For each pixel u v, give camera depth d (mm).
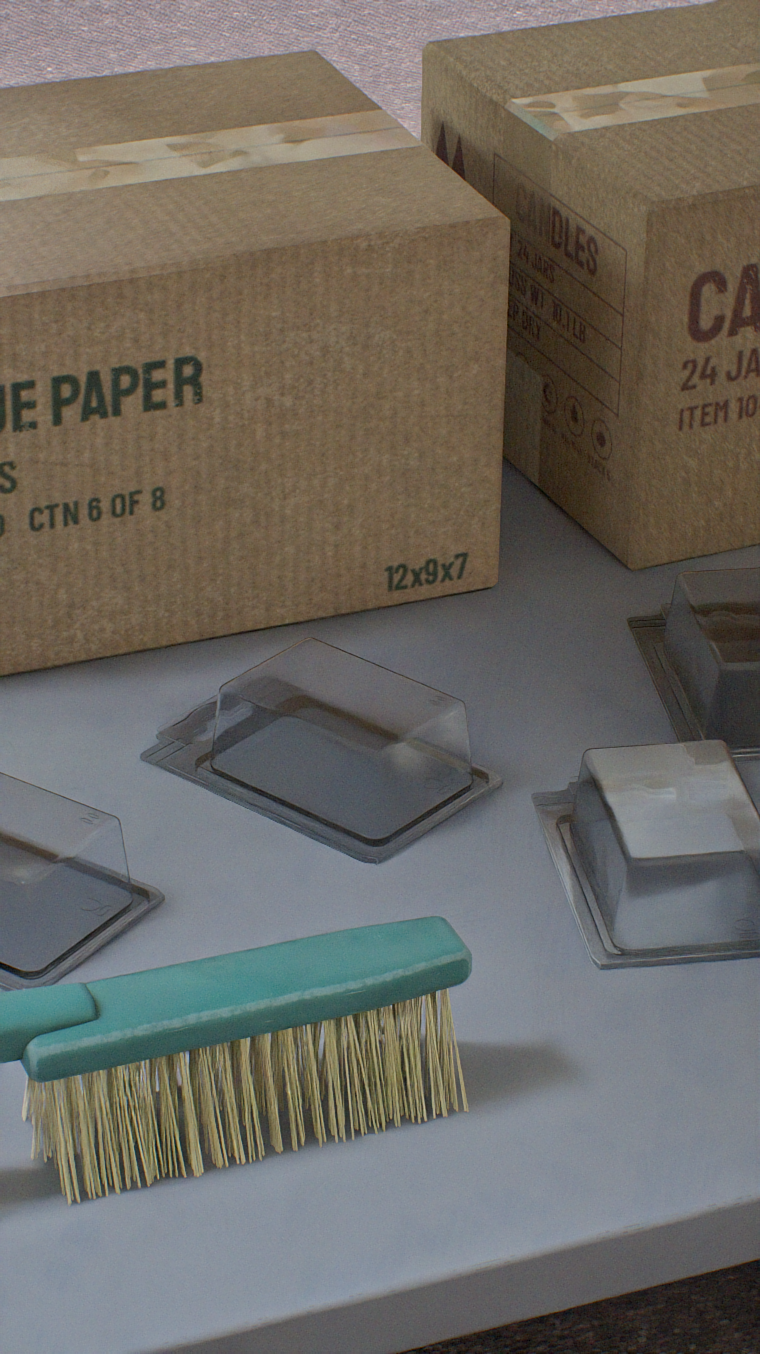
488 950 1284
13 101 1559
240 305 1415
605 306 1517
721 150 1517
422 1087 1209
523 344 1602
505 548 1569
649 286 1479
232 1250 1129
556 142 1529
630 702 1448
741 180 1485
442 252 1440
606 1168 1170
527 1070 1218
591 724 1431
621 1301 1414
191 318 1409
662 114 1555
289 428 1452
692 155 1511
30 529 1427
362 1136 1183
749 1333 1398
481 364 1473
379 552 1499
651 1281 1157
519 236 1582
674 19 1672
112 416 1417
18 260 1396
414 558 1508
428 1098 1203
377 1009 1194
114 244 1412
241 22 2815
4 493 1414
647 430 1514
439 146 1643
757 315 1510
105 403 1412
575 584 1540
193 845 1345
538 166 1550
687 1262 1160
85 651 1466
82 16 2823
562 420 1580
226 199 1458
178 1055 1156
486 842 1350
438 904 1311
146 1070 1150
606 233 1502
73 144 1512
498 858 1340
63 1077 1133
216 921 1299
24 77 2693
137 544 1450
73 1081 1142
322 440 1461
